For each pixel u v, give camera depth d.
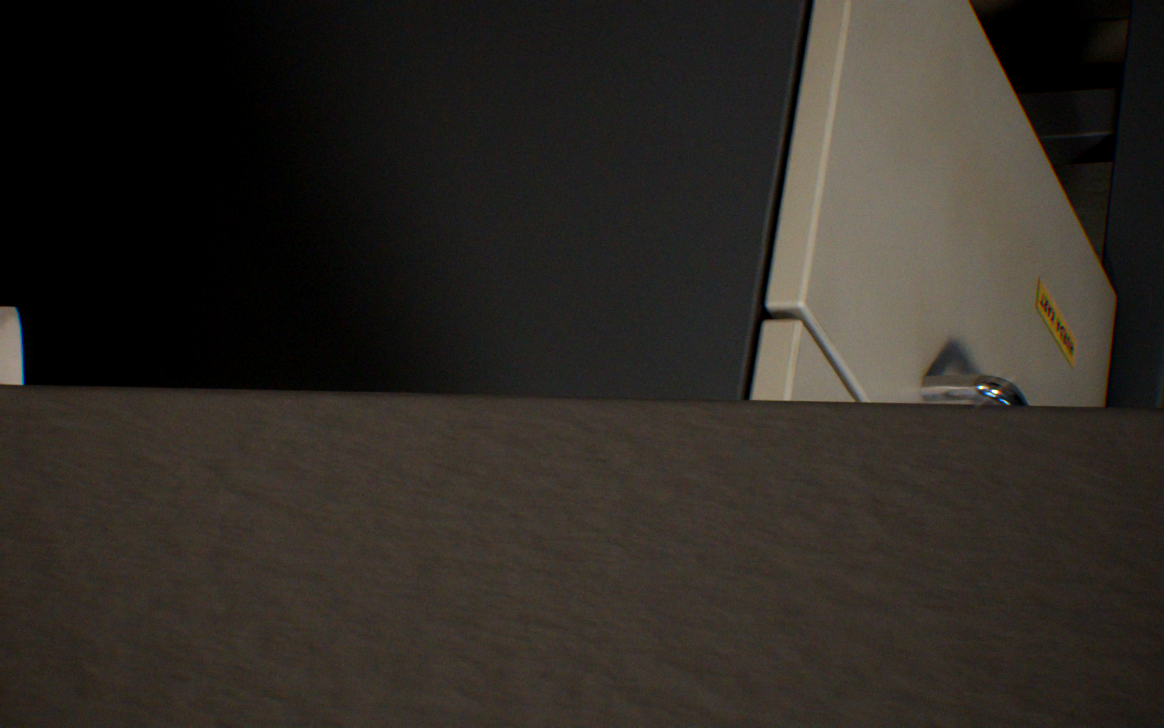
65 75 1.485
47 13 1.508
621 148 1.349
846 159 1.334
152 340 1.394
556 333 1.318
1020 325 1.553
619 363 1.300
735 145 1.328
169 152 1.440
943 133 1.452
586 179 1.348
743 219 1.310
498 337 1.328
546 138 1.366
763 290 1.298
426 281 1.355
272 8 1.457
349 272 1.372
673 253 1.315
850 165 1.338
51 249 1.440
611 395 1.294
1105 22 1.958
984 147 1.508
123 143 1.453
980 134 1.503
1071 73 2.003
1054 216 1.611
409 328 1.347
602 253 1.328
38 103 1.484
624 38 1.375
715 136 1.334
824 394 1.302
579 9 1.392
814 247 1.297
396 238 1.371
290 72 1.436
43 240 1.444
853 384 1.338
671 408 0.050
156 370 1.386
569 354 1.311
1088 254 1.666
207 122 1.440
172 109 1.452
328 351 1.357
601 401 0.050
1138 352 1.706
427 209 1.372
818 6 1.348
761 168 1.318
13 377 0.113
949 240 1.456
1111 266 1.735
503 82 1.389
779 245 1.300
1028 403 1.561
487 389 1.318
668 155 1.339
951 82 1.465
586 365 1.305
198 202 1.421
